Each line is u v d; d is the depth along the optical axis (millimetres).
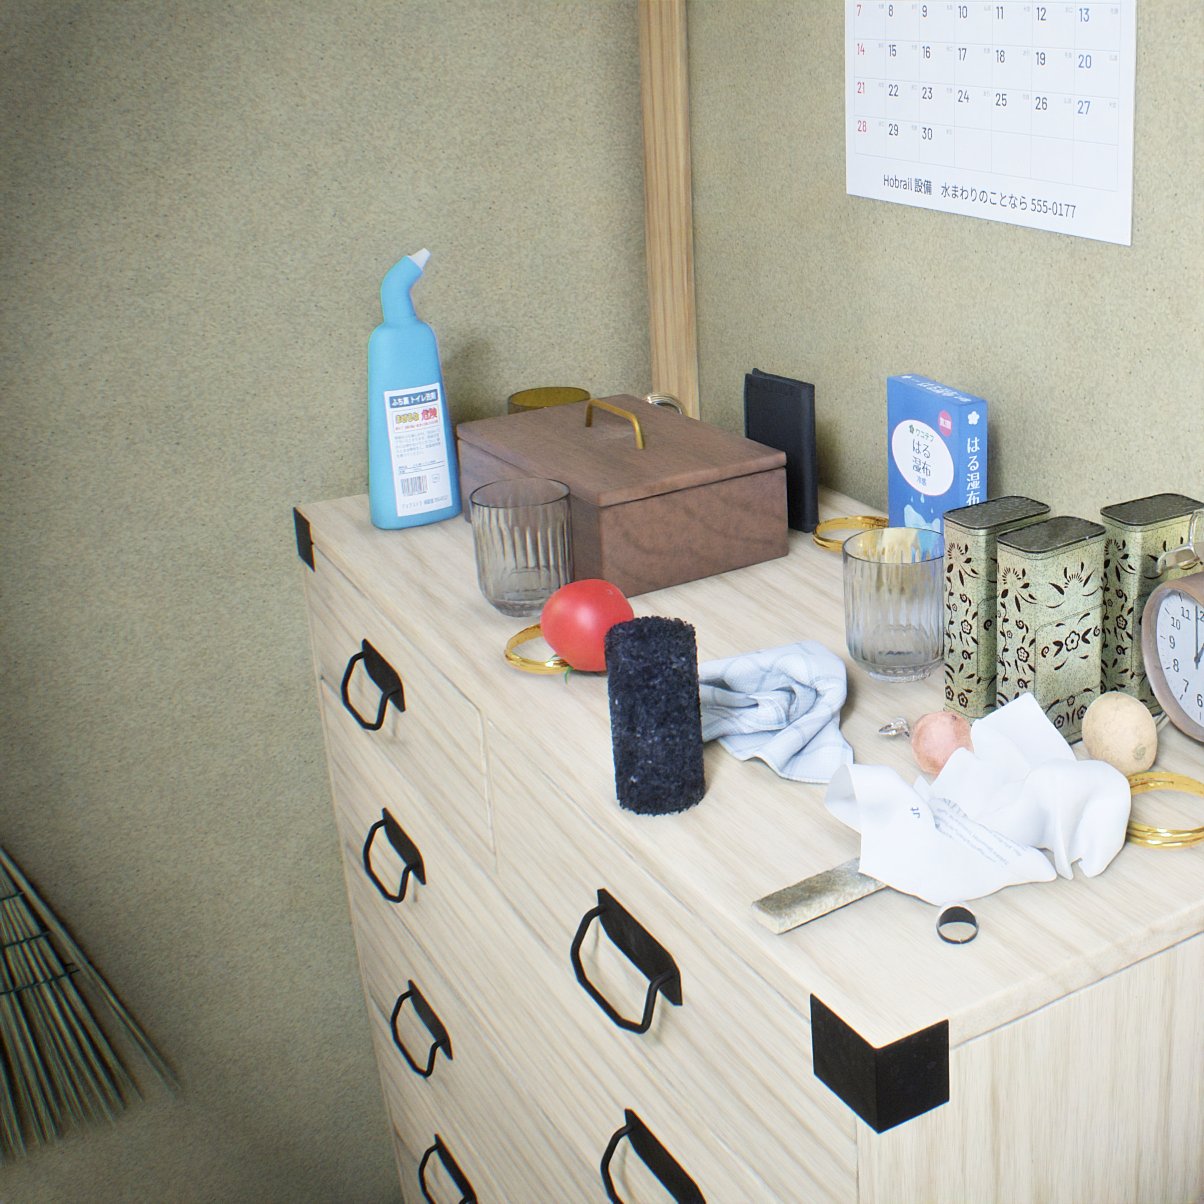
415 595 1215
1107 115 1127
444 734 1145
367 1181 1737
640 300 1730
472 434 1340
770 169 1509
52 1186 1498
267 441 1509
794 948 772
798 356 1522
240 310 1466
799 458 1354
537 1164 1171
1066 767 834
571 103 1631
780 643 1138
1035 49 1176
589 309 1695
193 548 1484
